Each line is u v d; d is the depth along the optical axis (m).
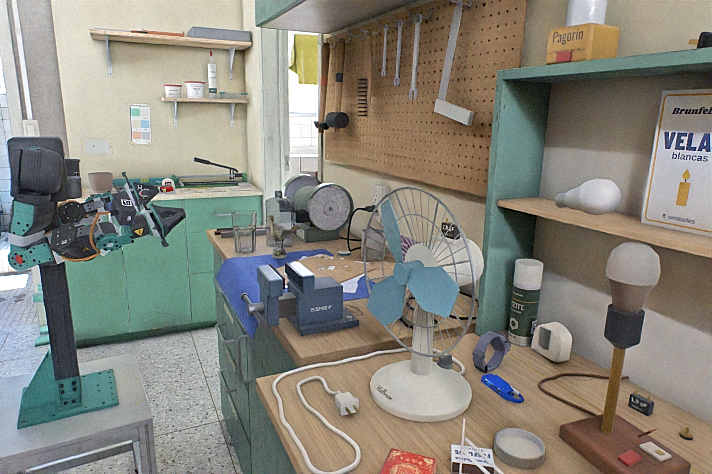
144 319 2.845
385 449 0.656
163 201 2.744
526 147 0.945
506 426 0.709
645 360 0.809
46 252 1.183
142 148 3.033
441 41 1.217
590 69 0.720
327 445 0.661
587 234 0.891
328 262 1.463
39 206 1.172
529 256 1.015
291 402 0.759
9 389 1.508
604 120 0.840
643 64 0.647
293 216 6.130
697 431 0.706
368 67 1.499
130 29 2.864
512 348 0.951
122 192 1.615
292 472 1.099
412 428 0.701
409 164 1.403
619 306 0.614
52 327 1.388
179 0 2.938
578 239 0.910
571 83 0.894
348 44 1.699
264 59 2.761
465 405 0.741
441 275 0.656
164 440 2.013
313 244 1.688
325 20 1.622
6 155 4.735
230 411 1.838
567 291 0.943
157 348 2.797
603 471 0.614
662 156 0.715
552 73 0.783
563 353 0.889
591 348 0.904
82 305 2.687
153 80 2.975
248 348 1.430
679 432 0.703
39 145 1.253
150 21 2.898
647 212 0.742
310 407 0.736
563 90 0.912
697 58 0.587
